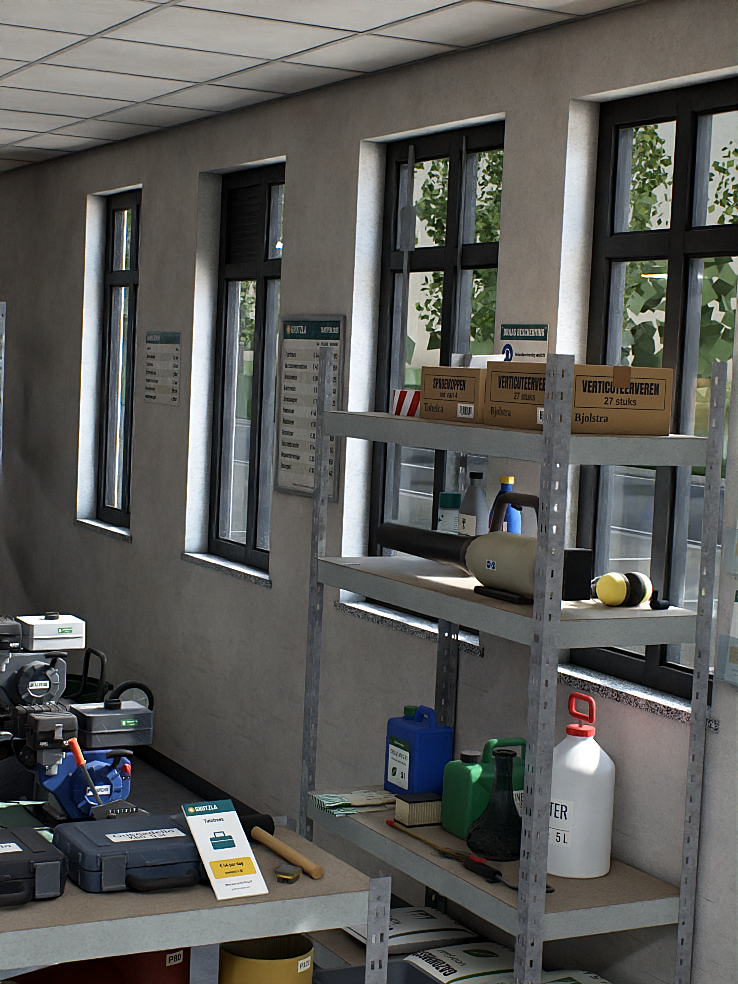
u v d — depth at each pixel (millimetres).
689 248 4383
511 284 4932
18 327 9191
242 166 6707
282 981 3198
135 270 7939
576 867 4262
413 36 4993
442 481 5466
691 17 4222
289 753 6216
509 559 4158
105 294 8275
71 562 8394
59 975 3132
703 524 4097
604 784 4266
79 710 5283
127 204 8013
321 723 5990
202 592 6938
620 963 4461
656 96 4506
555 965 4721
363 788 5080
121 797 5268
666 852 4295
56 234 8623
